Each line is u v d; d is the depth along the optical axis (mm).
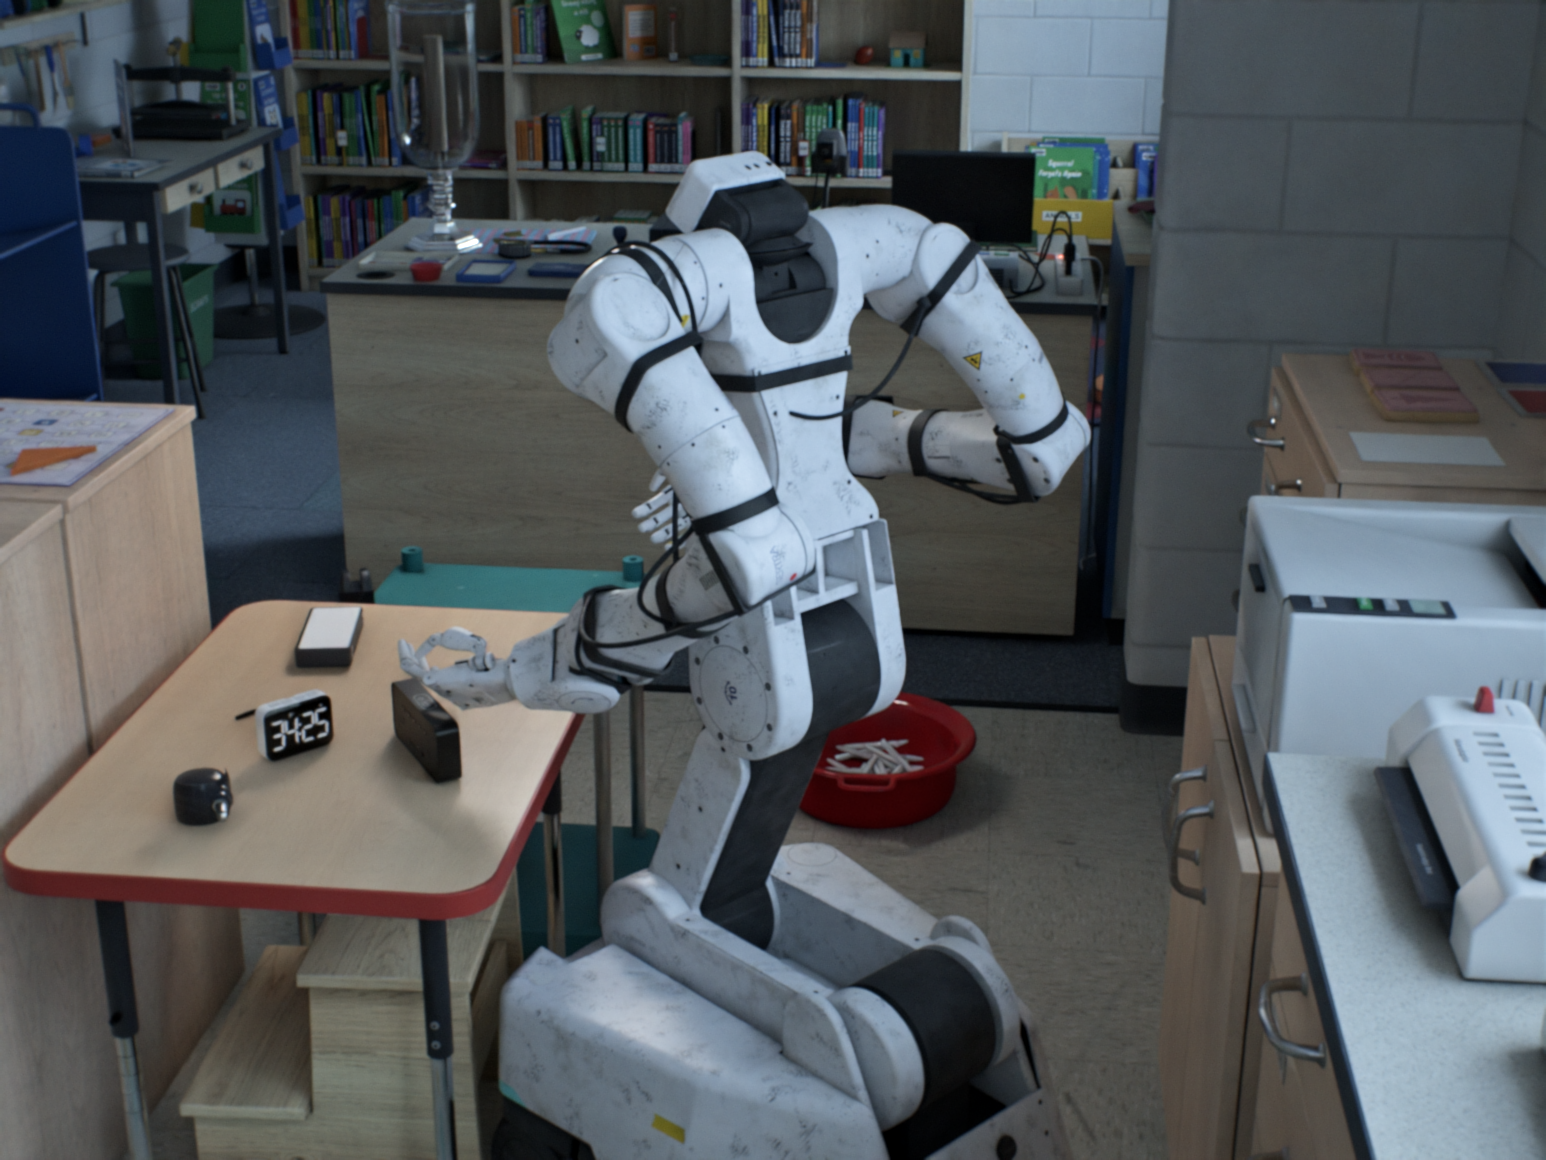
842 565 2295
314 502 5262
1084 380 4172
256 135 6291
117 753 2453
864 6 7218
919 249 2282
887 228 2254
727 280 2092
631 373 1967
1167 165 3611
